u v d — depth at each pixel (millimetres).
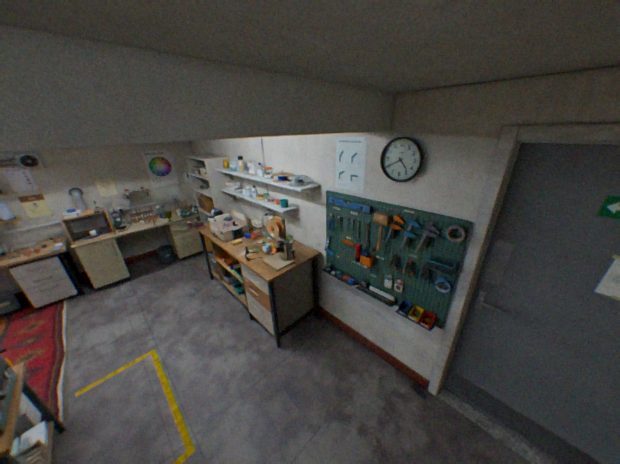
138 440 1691
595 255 1113
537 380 1454
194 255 4180
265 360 2254
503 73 944
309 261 2418
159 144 3830
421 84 1154
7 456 1146
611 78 871
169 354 2337
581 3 400
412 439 1663
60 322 2757
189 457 1597
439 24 470
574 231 1138
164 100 631
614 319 1133
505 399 1635
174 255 4196
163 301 3067
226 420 1796
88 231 3247
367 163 1724
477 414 1795
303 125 995
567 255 1182
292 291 2352
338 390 1983
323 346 2385
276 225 2019
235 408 1872
